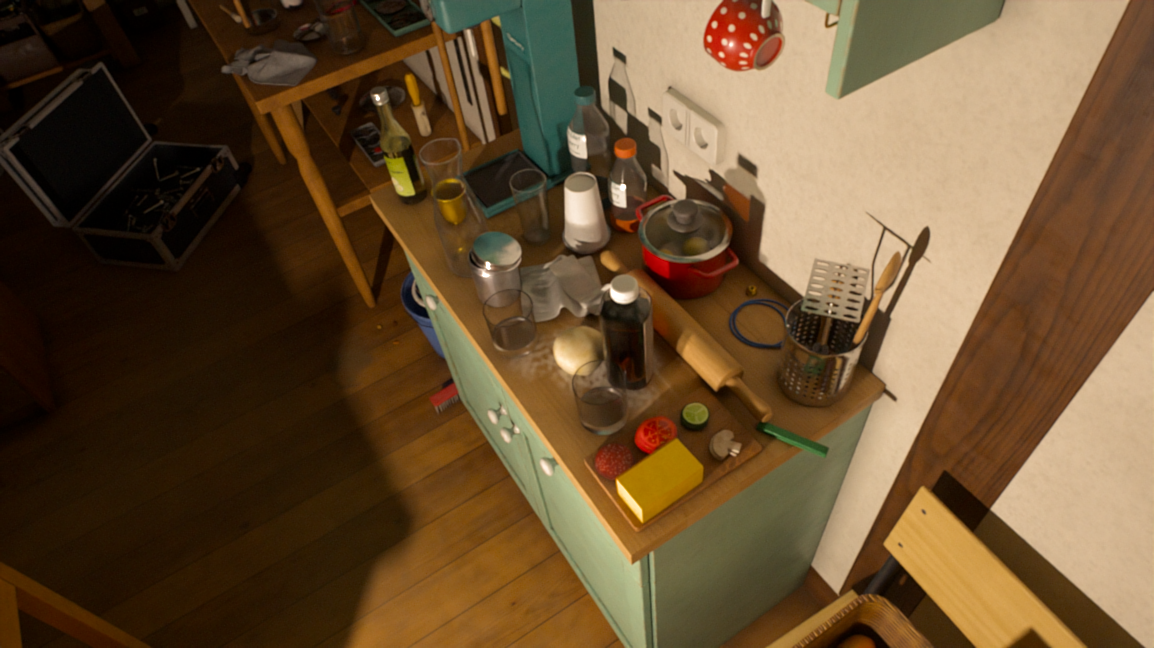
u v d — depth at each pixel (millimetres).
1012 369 928
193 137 3417
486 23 1602
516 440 1620
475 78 2167
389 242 2822
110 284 2815
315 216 2964
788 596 1838
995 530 1109
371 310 2600
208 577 2011
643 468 1049
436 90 2583
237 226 2969
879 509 1368
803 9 944
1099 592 983
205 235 2951
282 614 1926
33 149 2631
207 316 2656
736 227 1330
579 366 1209
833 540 1592
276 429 2308
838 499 1486
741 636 1787
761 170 1185
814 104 1010
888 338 1111
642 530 1047
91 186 2871
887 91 891
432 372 2397
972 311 942
